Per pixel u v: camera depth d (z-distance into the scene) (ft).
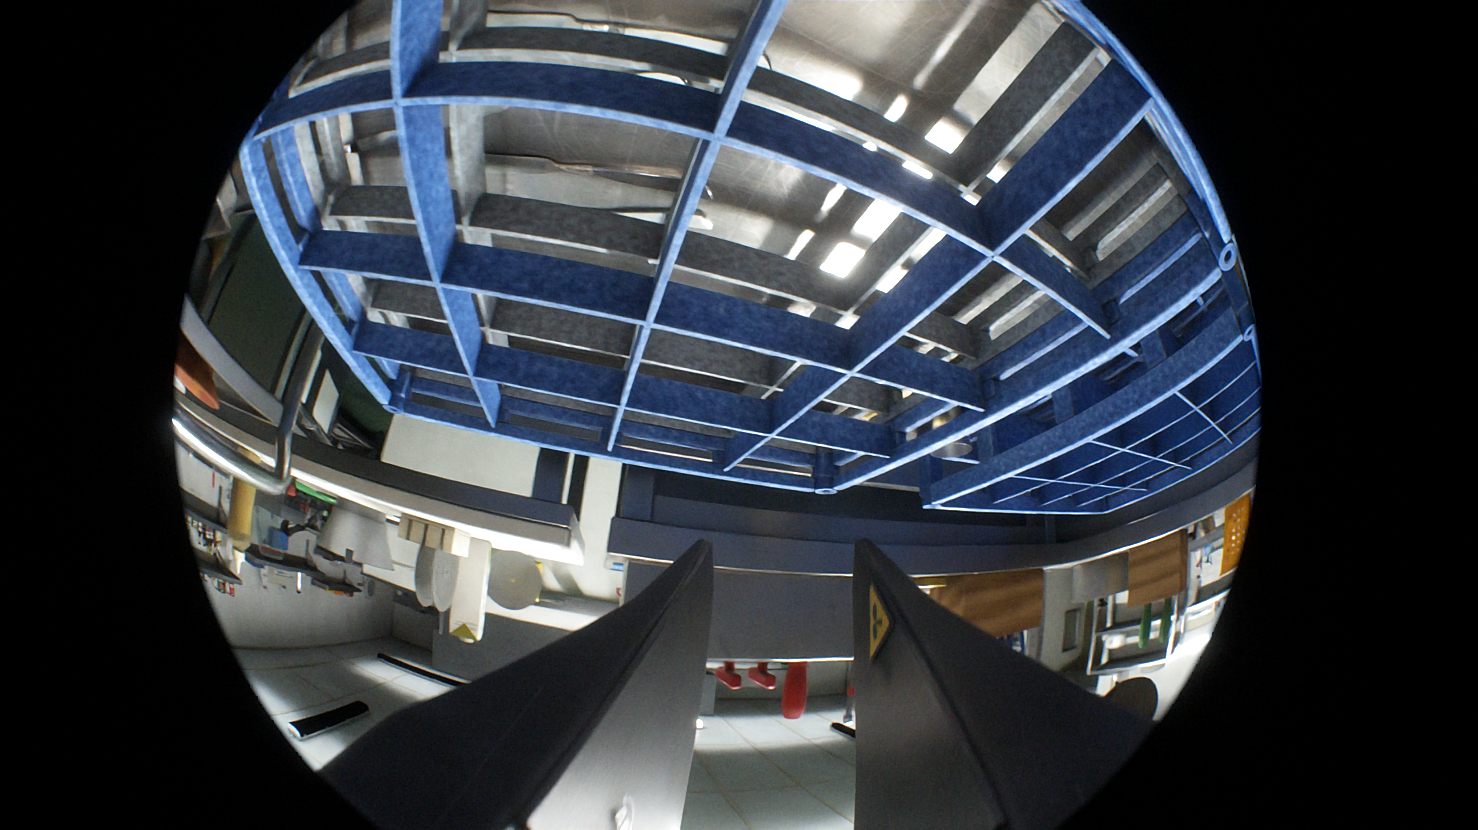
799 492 2.322
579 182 0.816
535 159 0.744
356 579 12.677
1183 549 1.415
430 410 1.308
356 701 6.300
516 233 0.748
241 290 2.819
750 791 7.956
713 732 13.055
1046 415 1.499
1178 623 4.773
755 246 0.969
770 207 0.857
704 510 1.988
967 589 2.186
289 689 4.488
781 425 1.135
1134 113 0.215
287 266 0.539
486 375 1.024
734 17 0.479
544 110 0.644
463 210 0.682
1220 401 0.775
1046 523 2.467
